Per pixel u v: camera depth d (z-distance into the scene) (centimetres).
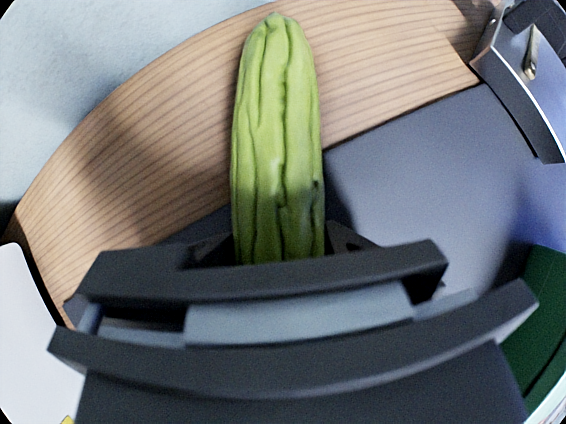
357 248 8.0
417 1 9.2
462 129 10.1
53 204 12.0
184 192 11.6
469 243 11.1
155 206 11.7
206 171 11.4
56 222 12.2
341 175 10.8
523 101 7.8
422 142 10.4
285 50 6.9
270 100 6.9
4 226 14.3
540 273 9.1
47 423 5.4
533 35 5.8
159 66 10.5
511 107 9.0
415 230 11.1
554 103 6.7
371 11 9.6
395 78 10.3
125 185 11.6
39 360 8.7
